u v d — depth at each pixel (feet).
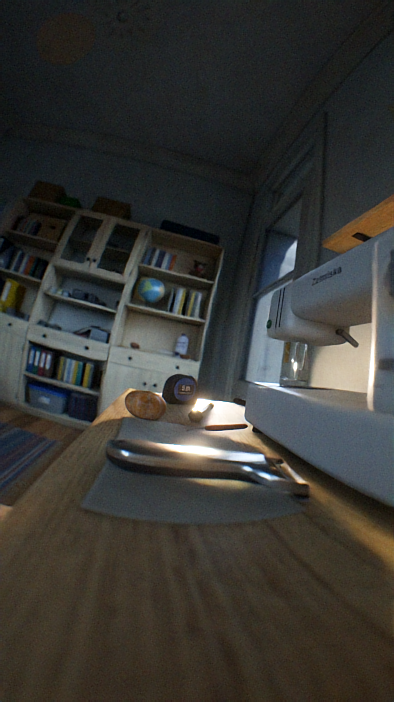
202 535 0.270
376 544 0.267
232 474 0.499
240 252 9.254
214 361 7.761
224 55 4.591
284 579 0.181
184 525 0.289
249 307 6.239
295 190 5.605
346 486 0.547
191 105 6.323
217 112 6.662
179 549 0.215
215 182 9.555
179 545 0.226
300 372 1.287
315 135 5.661
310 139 5.813
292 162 6.720
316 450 0.651
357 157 3.419
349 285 0.872
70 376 4.946
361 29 3.511
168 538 0.237
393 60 2.969
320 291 1.032
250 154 8.555
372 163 3.023
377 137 3.036
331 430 0.629
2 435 2.303
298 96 5.967
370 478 0.451
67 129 6.345
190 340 7.520
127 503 0.299
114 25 2.864
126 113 6.300
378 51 3.546
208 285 7.644
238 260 9.130
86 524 0.190
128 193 7.729
